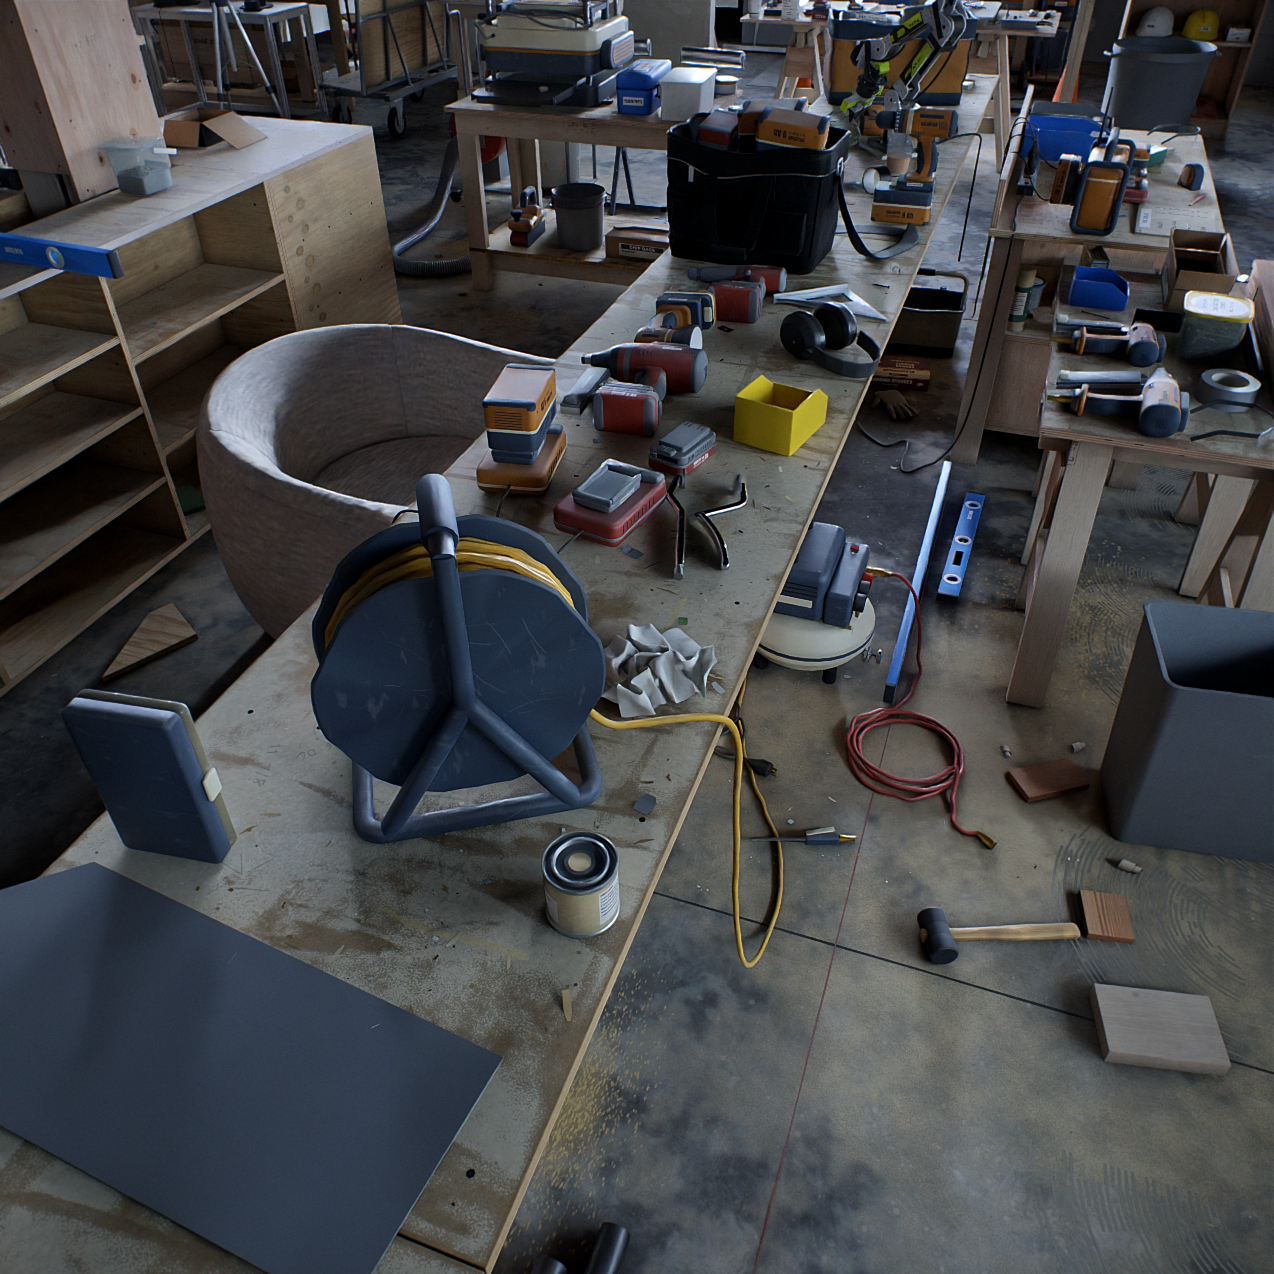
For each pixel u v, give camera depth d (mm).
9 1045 920
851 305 2234
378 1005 948
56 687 2732
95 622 2949
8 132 2778
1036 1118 1816
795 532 1558
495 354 2847
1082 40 6061
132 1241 796
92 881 1060
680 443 1684
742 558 1506
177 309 2986
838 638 2599
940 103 3701
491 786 1161
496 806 1109
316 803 1144
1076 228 3063
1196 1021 1917
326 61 9407
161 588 3075
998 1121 1813
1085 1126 1805
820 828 2333
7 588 2503
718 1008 1988
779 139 2242
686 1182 1738
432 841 1100
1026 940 2083
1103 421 2233
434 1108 872
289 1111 872
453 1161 841
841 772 2467
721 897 2189
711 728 1231
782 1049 1921
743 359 2043
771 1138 1794
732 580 1464
